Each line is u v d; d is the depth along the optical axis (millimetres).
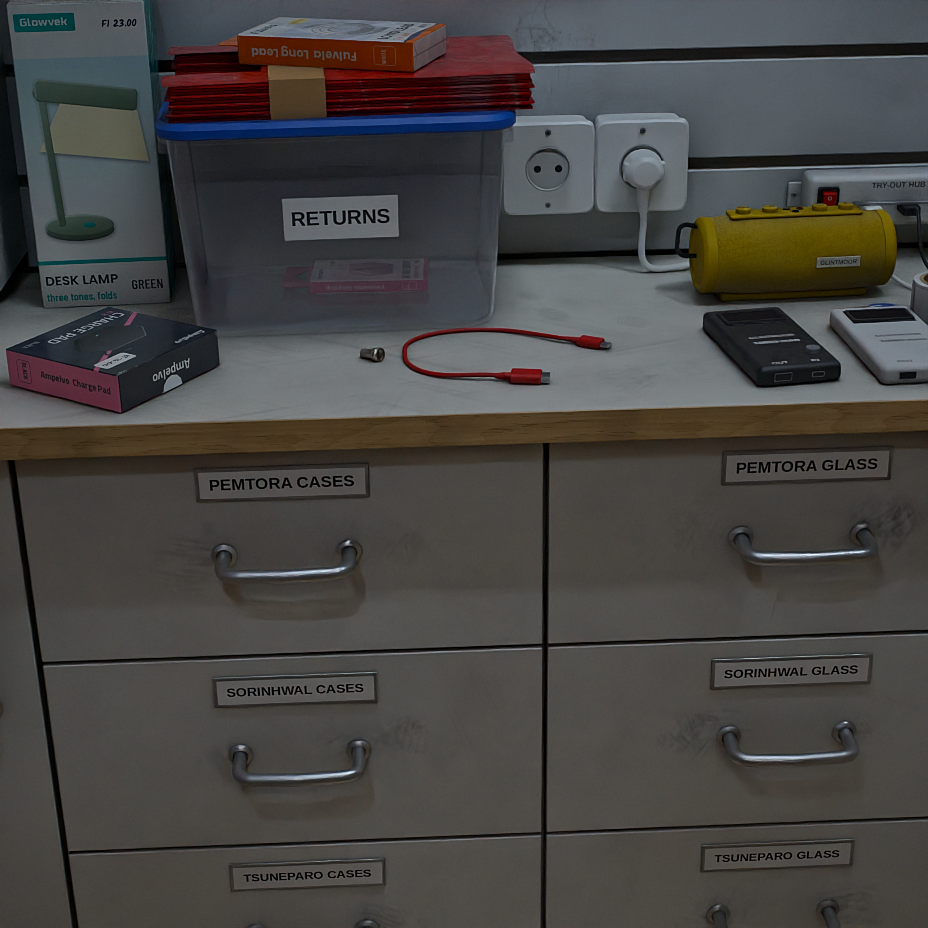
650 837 1413
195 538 1278
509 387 1272
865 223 1428
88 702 1333
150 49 1402
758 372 1259
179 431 1220
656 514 1288
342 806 1385
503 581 1306
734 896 1443
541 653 1334
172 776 1365
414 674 1336
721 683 1351
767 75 1514
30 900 1409
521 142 1486
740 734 1372
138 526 1271
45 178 1411
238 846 1399
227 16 1470
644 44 1497
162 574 1289
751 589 1319
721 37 1498
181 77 1309
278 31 1350
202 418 1225
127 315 1343
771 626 1334
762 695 1360
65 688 1326
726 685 1352
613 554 1300
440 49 1367
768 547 1304
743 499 1286
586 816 1401
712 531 1296
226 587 1296
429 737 1361
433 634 1322
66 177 1413
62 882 1403
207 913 1424
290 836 1395
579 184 1504
